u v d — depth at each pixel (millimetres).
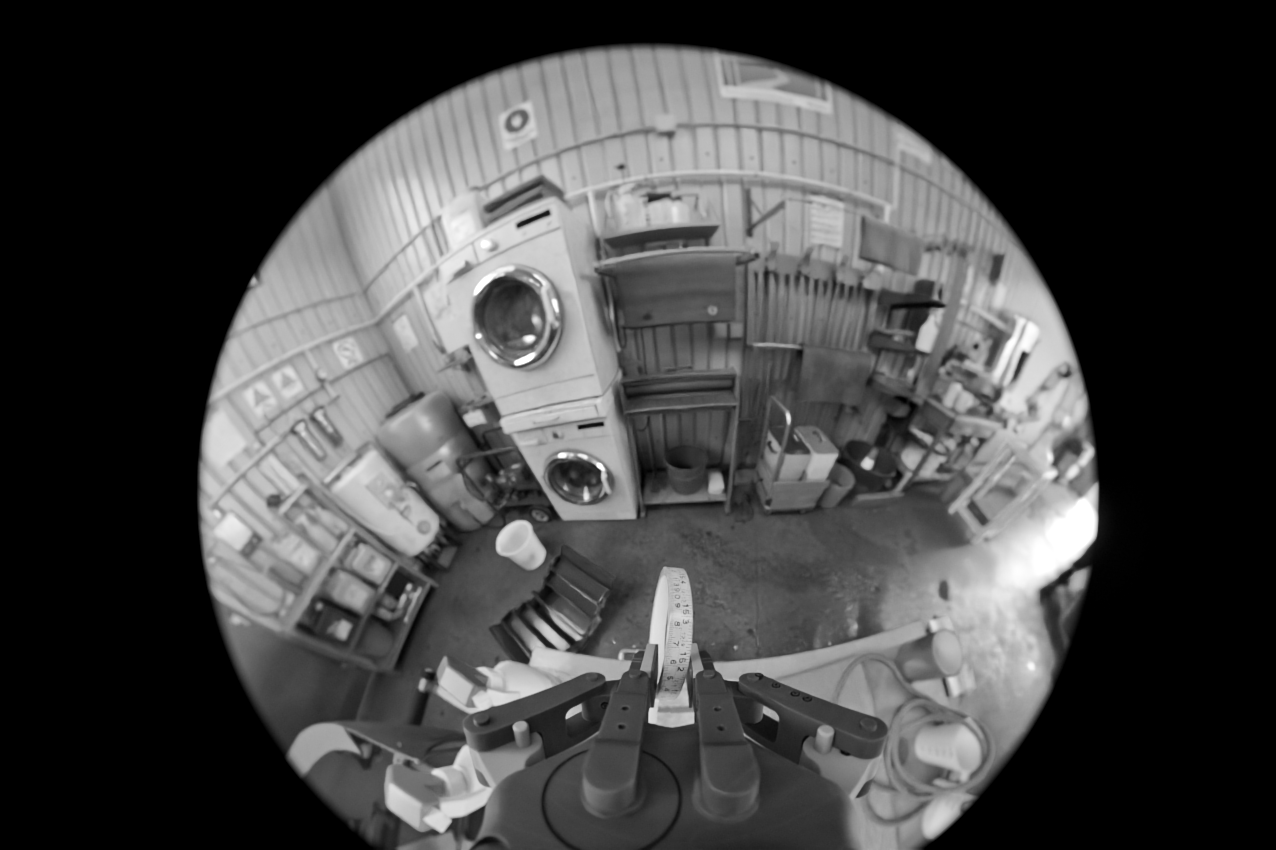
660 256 673
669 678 92
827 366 975
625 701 58
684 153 429
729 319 830
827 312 877
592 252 760
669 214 617
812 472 1158
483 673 171
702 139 360
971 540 845
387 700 680
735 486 1740
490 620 1176
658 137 369
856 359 909
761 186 504
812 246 611
